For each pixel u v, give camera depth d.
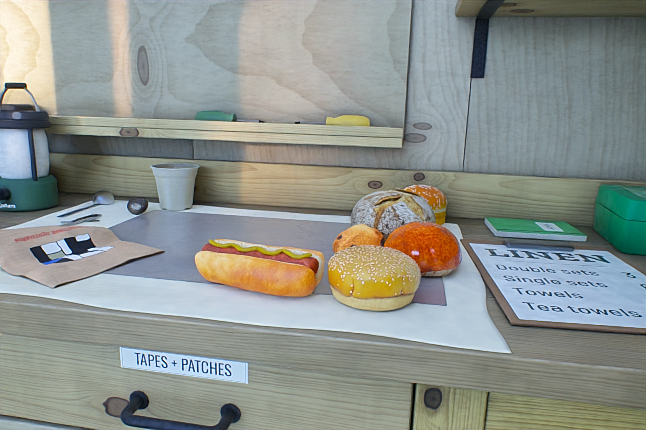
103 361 0.558
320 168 1.002
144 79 1.036
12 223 0.843
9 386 0.591
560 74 0.905
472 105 0.944
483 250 0.741
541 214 0.944
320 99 0.980
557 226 0.881
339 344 0.461
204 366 0.535
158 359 0.544
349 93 0.967
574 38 0.889
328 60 0.961
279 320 0.492
